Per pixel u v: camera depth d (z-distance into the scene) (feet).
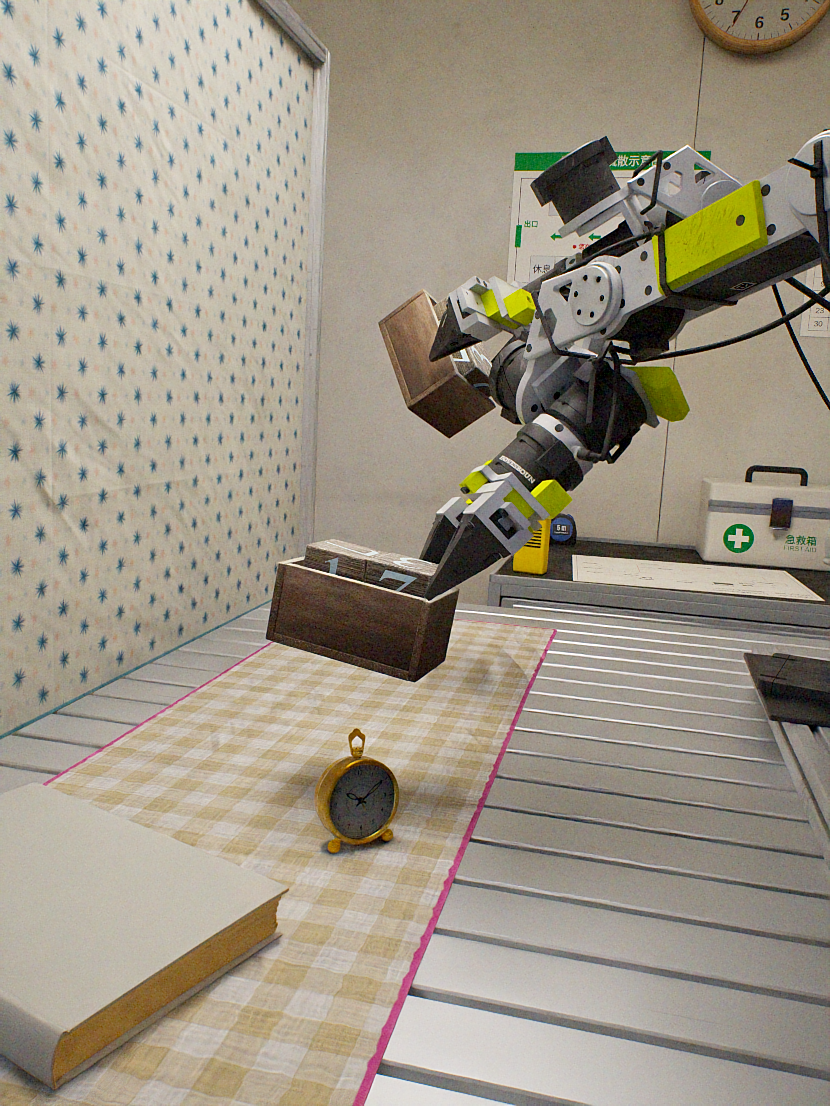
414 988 1.651
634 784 2.590
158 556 3.489
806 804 2.443
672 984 1.690
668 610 5.094
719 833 2.312
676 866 2.132
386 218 7.147
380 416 7.381
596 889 2.012
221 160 3.704
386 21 6.939
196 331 3.626
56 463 2.826
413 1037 1.514
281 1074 1.412
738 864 2.157
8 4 2.449
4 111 2.470
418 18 6.882
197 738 2.755
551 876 2.058
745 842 2.276
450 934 1.839
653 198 2.646
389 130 7.048
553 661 3.804
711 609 5.039
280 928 1.798
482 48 6.806
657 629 4.462
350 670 3.522
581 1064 1.472
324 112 4.591
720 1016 1.607
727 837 2.293
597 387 2.289
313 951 1.729
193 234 3.534
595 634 4.310
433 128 6.969
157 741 2.716
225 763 2.581
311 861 2.063
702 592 5.232
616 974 1.712
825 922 1.926
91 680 3.118
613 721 3.124
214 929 1.619
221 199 3.734
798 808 2.486
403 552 7.496
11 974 1.478
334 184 7.205
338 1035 1.505
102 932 1.596
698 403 6.803
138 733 2.771
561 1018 1.591
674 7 6.469
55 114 2.677
